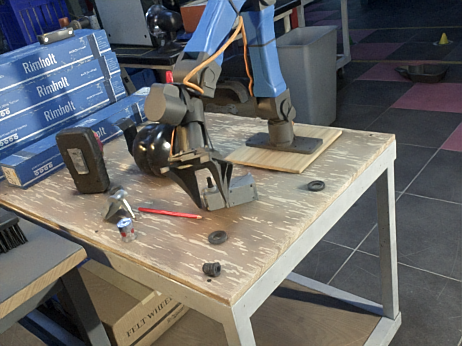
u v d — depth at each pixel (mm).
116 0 2725
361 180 1056
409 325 1628
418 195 2286
